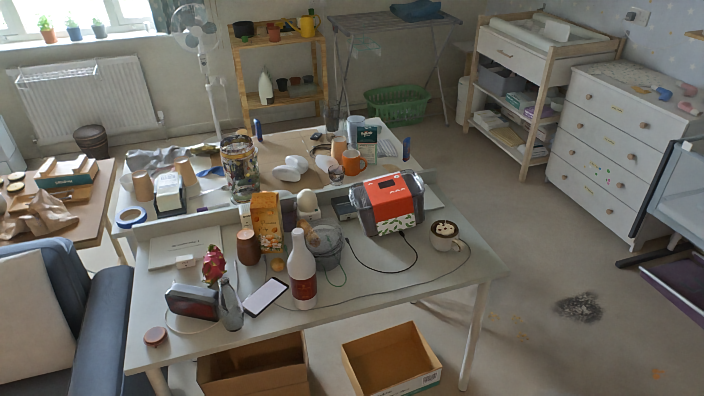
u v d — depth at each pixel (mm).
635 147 2440
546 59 2754
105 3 3372
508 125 3692
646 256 2549
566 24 2864
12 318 1378
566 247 2675
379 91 4117
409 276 1478
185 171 1905
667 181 2137
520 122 3615
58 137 3572
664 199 2176
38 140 3539
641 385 1944
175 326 1329
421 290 1426
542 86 2834
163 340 1275
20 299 1371
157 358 1240
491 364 2042
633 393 1915
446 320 2250
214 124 3985
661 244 2681
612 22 2905
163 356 1245
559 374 1995
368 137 1981
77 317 1569
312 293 1335
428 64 4314
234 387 1647
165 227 1642
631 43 2803
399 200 1545
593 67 2720
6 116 3463
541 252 2644
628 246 2672
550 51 2709
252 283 1465
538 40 2871
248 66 3810
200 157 2147
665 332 2167
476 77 3624
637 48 2770
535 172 3359
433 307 2320
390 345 2131
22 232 1705
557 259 2593
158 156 2120
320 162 1998
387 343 2118
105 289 1619
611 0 2881
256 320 1341
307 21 3413
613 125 2551
